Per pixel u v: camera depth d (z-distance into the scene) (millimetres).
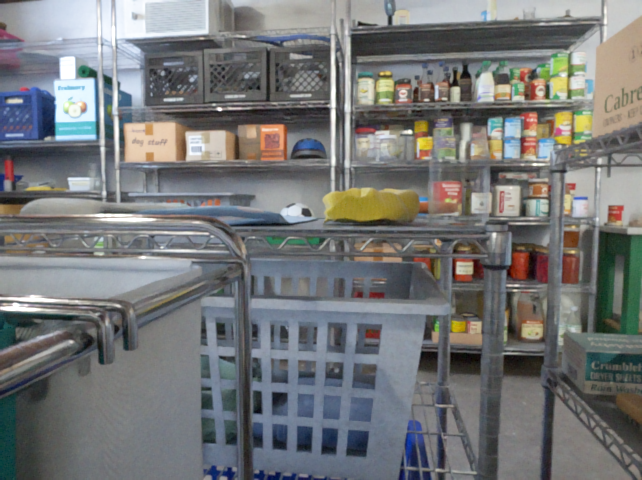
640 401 642
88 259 470
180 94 2343
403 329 576
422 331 572
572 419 1785
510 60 2551
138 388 332
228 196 2356
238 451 499
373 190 630
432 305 540
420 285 688
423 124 2339
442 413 969
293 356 607
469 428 1718
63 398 264
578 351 777
